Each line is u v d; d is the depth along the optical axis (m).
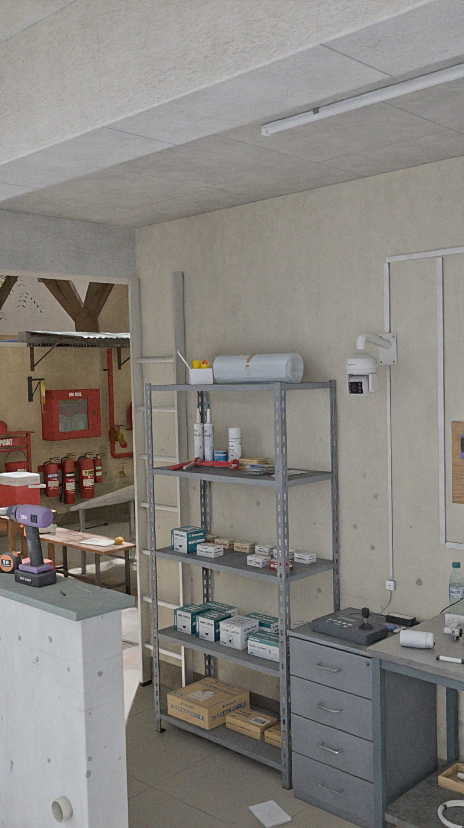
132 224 4.578
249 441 4.157
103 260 4.542
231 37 1.498
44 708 2.305
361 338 3.374
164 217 4.395
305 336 3.863
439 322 3.348
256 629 3.913
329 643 3.272
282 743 3.550
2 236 4.085
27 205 4.000
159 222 4.537
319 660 3.317
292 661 3.420
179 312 4.405
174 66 1.609
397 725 3.236
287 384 3.487
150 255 4.616
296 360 3.661
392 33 1.326
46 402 9.572
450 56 1.431
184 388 3.870
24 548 7.756
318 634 3.367
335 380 3.730
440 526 3.398
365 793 3.192
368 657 3.154
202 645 3.907
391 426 3.555
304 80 1.532
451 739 3.362
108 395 10.381
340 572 3.795
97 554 6.456
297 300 3.884
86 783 2.181
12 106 2.027
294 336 3.910
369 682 3.148
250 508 4.178
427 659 2.829
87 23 1.797
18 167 2.117
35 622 2.312
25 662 2.363
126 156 2.036
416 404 3.461
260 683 4.198
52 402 9.495
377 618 3.562
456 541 3.365
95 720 2.197
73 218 4.360
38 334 9.415
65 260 4.359
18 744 2.417
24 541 7.754
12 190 2.376
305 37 1.380
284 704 3.529
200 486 4.359
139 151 1.993
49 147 1.939
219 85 1.547
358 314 3.644
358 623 3.357
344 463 3.744
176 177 3.502
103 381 10.320
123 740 2.268
